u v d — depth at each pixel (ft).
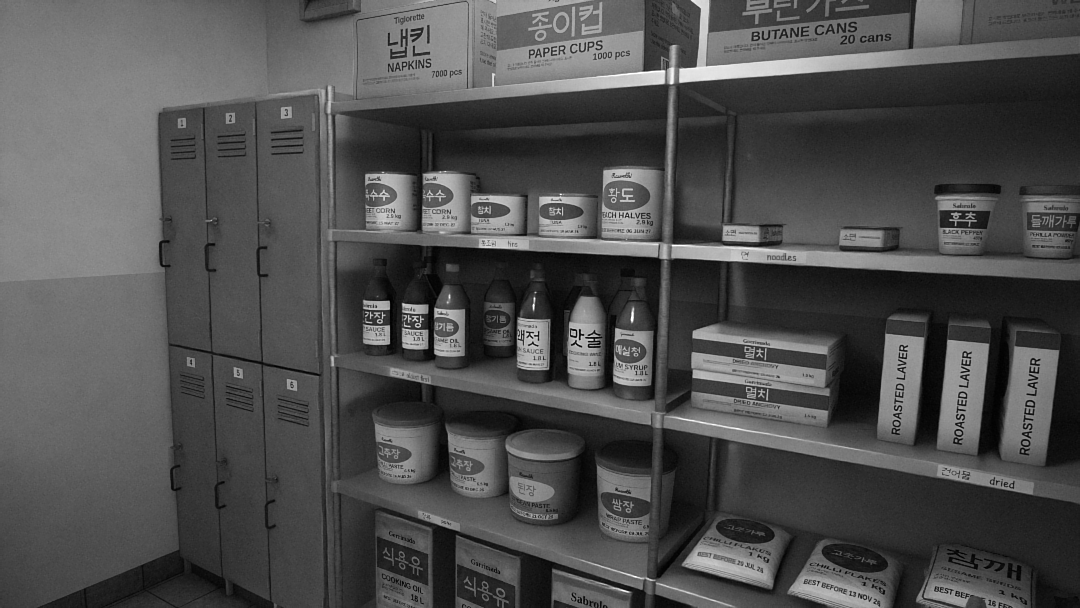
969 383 4.173
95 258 7.545
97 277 7.580
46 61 6.954
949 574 4.581
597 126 6.773
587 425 7.151
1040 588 5.093
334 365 6.732
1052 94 4.621
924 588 4.517
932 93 4.749
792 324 5.981
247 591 8.138
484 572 6.440
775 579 5.200
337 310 6.740
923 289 5.426
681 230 6.426
